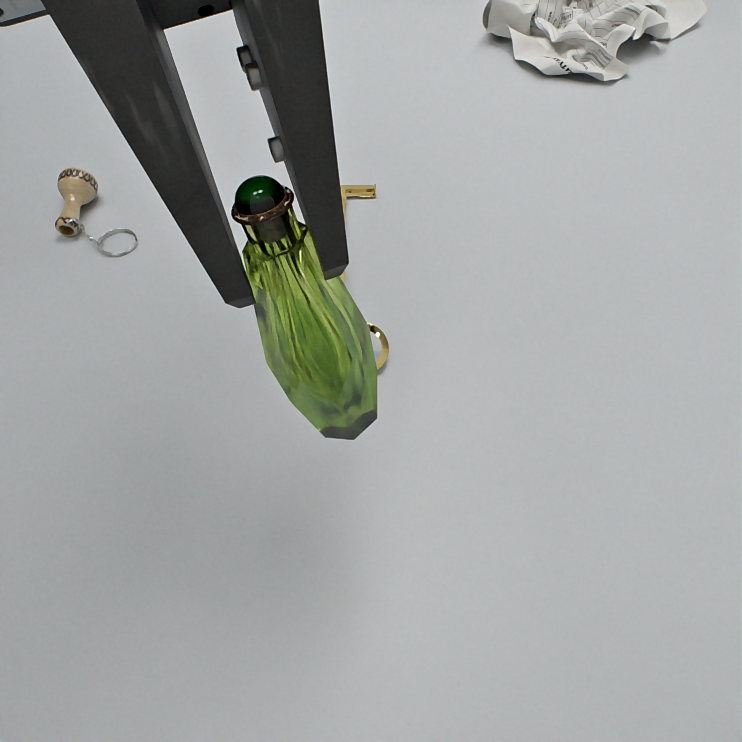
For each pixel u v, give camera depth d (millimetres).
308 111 134
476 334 376
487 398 349
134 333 377
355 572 292
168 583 289
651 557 295
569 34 545
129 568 293
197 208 140
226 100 527
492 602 283
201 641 274
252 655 271
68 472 323
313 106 134
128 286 400
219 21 610
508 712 257
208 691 262
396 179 464
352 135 497
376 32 596
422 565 294
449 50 575
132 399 349
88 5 114
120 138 496
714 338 374
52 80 547
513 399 348
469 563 294
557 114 514
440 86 539
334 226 151
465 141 492
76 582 289
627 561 294
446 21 608
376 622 278
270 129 502
